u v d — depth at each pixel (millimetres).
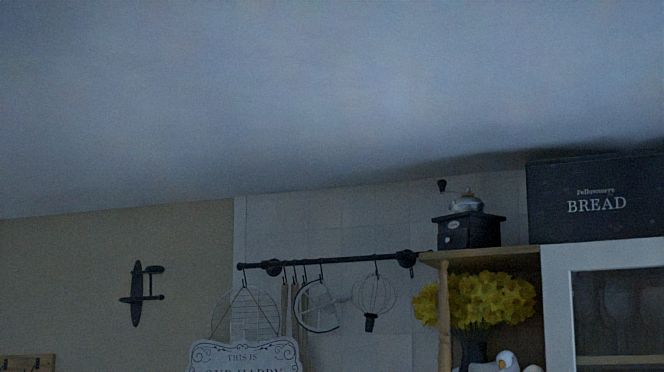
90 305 3169
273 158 2601
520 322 2626
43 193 2992
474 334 2666
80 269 3212
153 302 3084
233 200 3050
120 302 3129
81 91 2070
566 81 2017
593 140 2443
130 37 1780
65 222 3273
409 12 1674
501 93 2090
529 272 2644
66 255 3244
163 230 3124
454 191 2613
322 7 1653
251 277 2965
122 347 3093
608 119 2273
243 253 2988
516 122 2294
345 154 2565
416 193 2821
